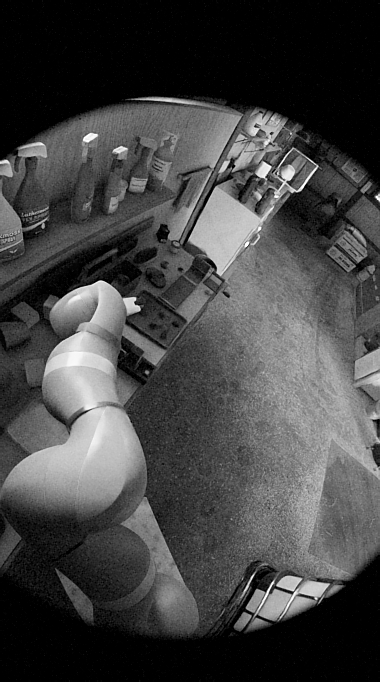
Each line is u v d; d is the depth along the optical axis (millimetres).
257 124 1640
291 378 2687
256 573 1525
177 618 407
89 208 731
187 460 1824
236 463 1969
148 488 1630
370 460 2652
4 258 575
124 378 999
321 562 1845
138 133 811
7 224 506
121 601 324
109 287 538
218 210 2301
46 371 413
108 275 1121
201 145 1291
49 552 305
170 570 802
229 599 1466
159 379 2033
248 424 2186
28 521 280
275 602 1207
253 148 2565
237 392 2298
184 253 1527
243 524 1762
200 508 1701
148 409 1881
